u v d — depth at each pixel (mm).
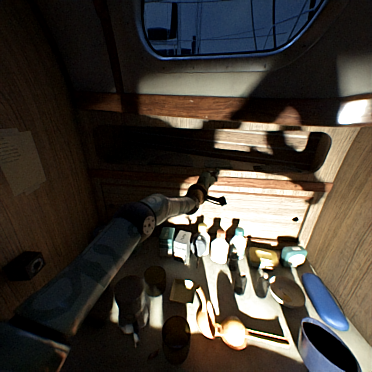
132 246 307
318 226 805
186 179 798
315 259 815
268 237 908
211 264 835
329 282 739
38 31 611
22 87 550
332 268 723
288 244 892
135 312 561
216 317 651
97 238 292
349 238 654
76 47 632
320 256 785
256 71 478
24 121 551
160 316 652
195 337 603
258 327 631
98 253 272
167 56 563
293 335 623
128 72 608
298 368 572
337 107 449
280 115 493
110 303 689
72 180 751
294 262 810
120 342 594
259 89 500
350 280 657
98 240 288
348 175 670
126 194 885
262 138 933
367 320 632
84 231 850
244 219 879
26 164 559
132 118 721
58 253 706
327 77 446
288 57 444
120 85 639
